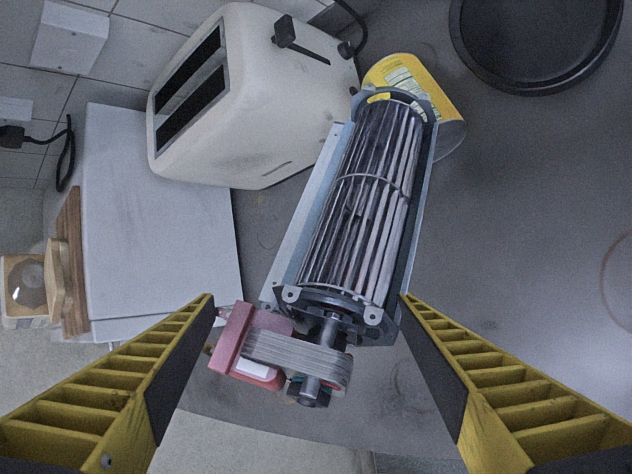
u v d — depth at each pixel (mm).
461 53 368
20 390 705
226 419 702
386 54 459
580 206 309
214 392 729
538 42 314
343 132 233
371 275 158
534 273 340
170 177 492
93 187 487
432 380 113
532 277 341
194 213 602
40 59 382
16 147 521
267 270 613
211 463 1011
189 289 565
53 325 690
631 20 264
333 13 471
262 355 141
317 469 1287
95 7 370
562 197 321
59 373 786
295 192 571
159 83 485
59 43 368
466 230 391
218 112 377
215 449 1034
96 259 471
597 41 276
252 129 396
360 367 484
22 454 66
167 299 535
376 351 468
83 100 551
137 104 608
